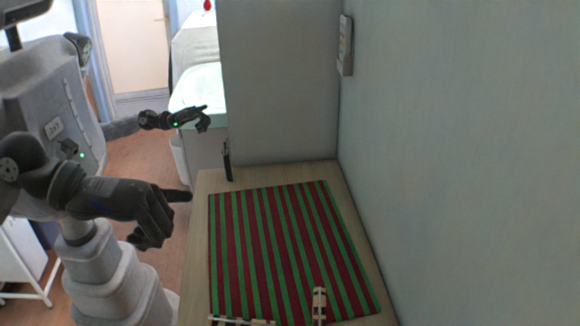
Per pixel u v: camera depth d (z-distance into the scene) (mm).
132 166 2834
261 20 928
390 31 623
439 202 500
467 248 425
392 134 672
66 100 866
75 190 386
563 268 254
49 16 2385
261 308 718
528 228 305
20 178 347
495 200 362
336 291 751
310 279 781
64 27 2658
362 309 709
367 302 723
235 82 1017
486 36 345
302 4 916
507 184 339
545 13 250
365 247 860
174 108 1769
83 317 1159
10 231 1418
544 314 274
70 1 2725
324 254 842
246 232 908
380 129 739
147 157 2944
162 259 2011
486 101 364
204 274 798
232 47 960
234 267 812
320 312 610
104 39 3123
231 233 906
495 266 362
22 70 710
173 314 1502
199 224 938
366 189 880
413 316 611
